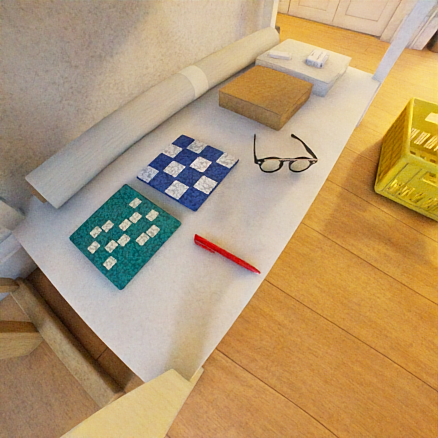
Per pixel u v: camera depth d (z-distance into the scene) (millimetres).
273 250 423
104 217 443
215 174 496
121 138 493
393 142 760
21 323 476
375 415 446
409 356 501
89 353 513
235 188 494
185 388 274
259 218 457
